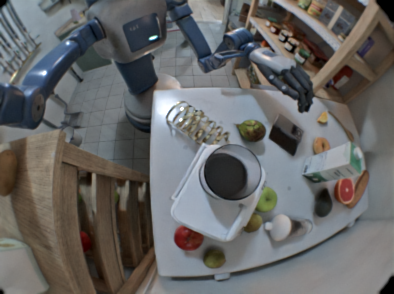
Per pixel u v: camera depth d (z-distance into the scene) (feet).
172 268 1.016
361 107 1.380
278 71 0.960
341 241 1.055
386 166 0.854
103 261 0.820
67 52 0.902
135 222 1.730
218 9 7.941
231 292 0.918
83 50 1.193
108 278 0.764
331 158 0.904
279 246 1.059
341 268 0.542
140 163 4.175
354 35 0.463
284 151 1.354
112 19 1.167
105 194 1.149
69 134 4.164
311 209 1.158
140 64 2.999
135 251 1.496
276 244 1.069
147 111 3.650
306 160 1.303
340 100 1.750
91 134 4.457
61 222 0.486
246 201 0.649
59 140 0.518
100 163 0.946
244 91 1.569
